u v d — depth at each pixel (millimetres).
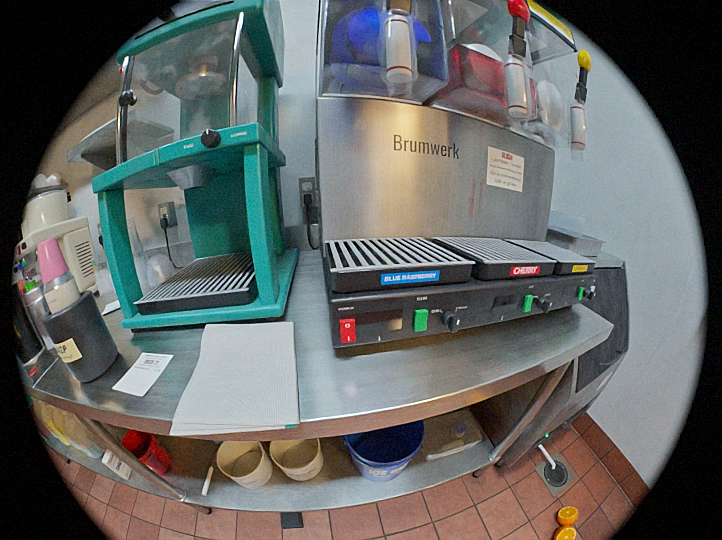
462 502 656
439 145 344
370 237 405
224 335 294
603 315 500
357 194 365
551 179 406
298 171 705
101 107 308
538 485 620
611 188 562
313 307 418
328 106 285
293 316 388
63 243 332
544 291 309
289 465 678
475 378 245
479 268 284
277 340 300
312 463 600
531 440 576
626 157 419
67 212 336
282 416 198
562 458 694
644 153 316
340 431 219
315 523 612
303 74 533
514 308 307
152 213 627
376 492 595
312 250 818
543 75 570
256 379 242
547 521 444
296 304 429
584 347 289
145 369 237
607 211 623
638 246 490
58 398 127
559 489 555
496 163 372
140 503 452
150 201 604
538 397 483
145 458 450
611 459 507
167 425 178
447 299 271
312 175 721
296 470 566
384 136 325
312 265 651
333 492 595
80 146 244
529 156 372
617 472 436
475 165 370
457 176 377
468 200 403
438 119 320
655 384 384
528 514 512
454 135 338
